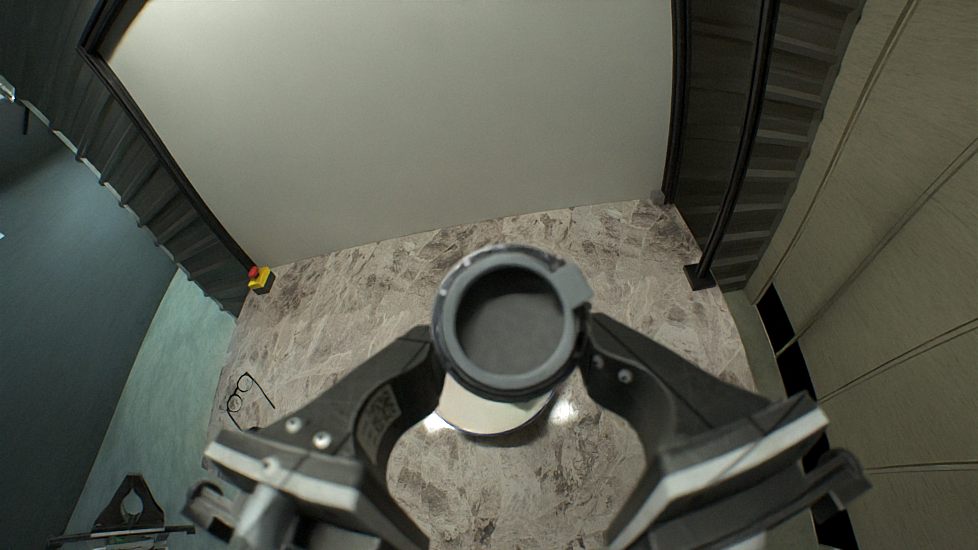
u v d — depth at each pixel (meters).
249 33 0.316
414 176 0.653
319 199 0.680
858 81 0.287
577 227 0.687
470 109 0.535
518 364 0.086
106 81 0.225
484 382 0.080
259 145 0.529
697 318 0.488
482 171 0.651
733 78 0.479
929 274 0.222
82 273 1.388
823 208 0.587
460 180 0.668
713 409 0.052
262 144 0.529
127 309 2.028
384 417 0.078
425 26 0.394
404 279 0.699
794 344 0.811
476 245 0.716
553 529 0.337
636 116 0.531
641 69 0.446
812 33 0.294
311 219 0.728
